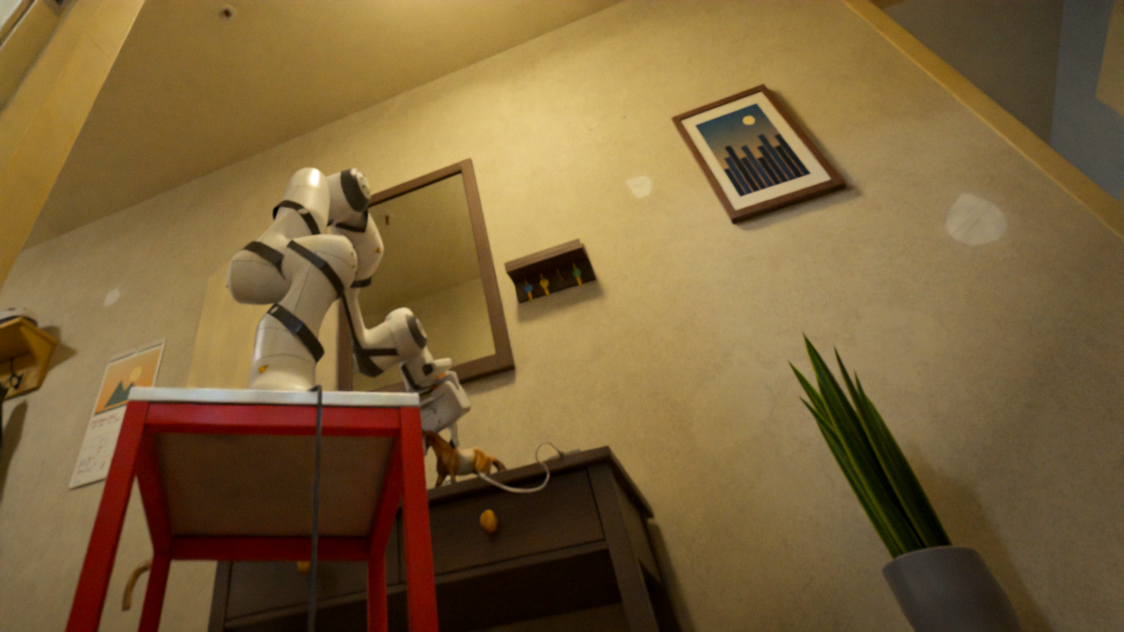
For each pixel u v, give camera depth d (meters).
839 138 1.818
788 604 1.213
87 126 2.968
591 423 1.588
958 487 1.221
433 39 2.743
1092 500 1.134
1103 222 1.400
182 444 0.878
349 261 1.201
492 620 1.344
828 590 1.203
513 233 2.093
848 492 1.286
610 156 2.134
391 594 1.240
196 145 3.051
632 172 2.051
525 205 2.151
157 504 0.919
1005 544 1.144
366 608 1.282
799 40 2.119
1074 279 1.361
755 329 1.570
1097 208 1.420
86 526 2.042
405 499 0.750
